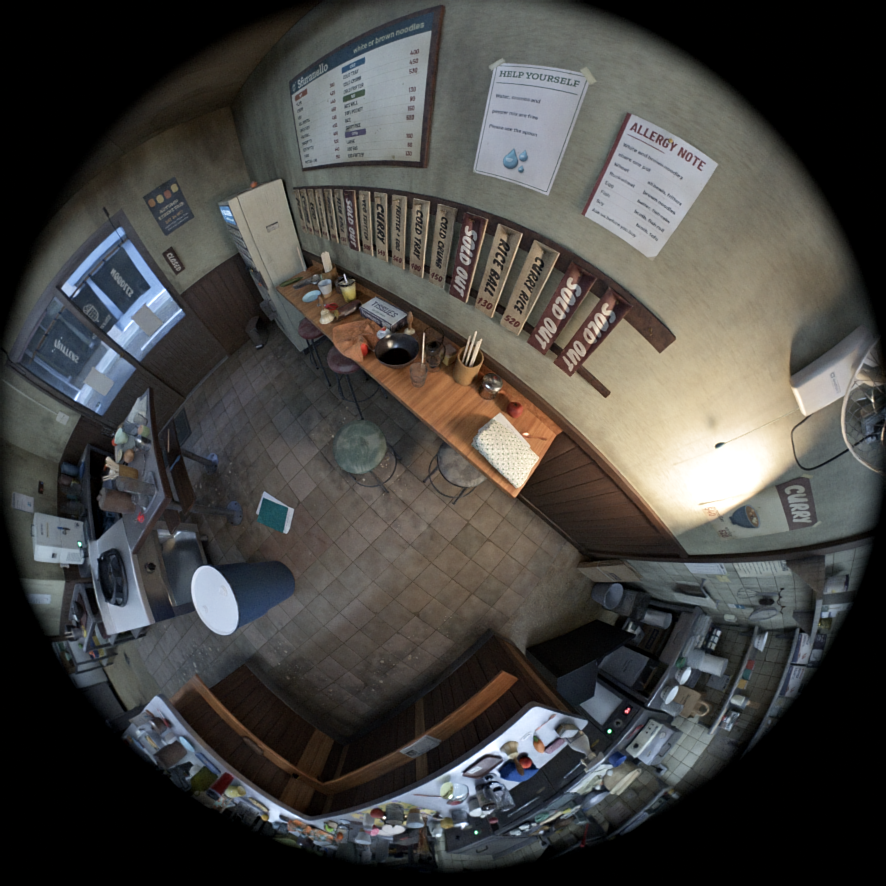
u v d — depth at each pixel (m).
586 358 0.528
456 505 1.600
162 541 0.871
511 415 0.843
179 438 1.441
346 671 0.960
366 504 1.535
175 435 0.913
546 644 1.122
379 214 0.584
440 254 0.598
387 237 0.692
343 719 0.716
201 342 1.507
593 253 0.337
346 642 1.078
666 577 0.803
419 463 1.695
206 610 0.514
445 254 0.587
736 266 0.115
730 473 0.312
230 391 1.738
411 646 1.130
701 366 0.290
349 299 1.031
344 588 1.264
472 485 1.085
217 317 1.482
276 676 0.796
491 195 0.370
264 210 0.713
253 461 1.523
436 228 0.524
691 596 0.581
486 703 0.564
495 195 0.365
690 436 0.399
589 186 0.225
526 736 0.297
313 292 1.064
